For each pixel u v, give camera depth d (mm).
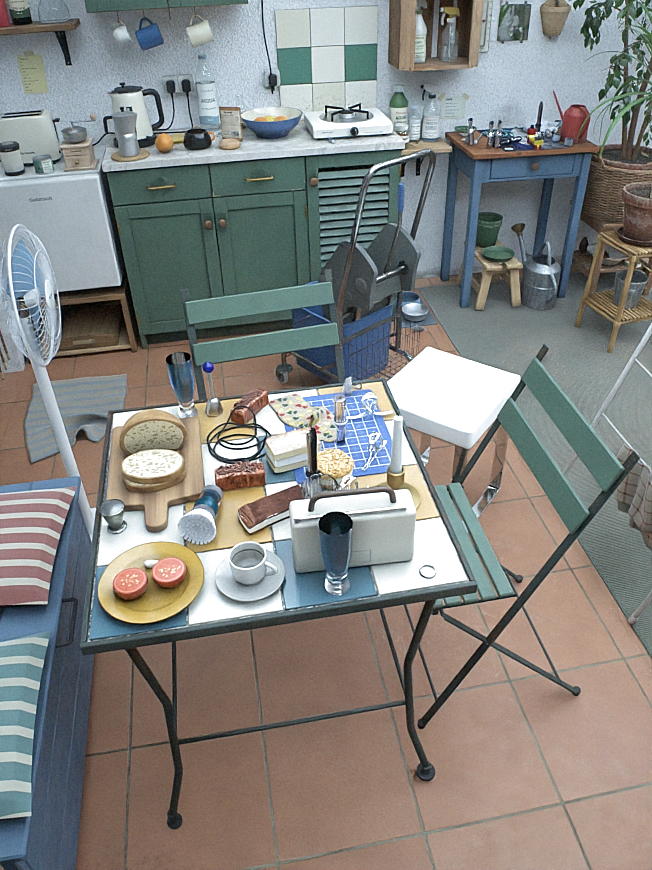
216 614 1145
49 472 2559
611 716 1747
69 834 1416
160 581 1158
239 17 2905
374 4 2966
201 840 1533
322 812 1578
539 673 1692
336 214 3026
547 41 3181
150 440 1430
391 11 2953
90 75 2932
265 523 1295
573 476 2475
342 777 1642
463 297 3466
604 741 1695
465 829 1540
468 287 3437
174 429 1428
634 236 2924
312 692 1824
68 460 2062
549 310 3469
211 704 1801
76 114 3011
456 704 1787
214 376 3054
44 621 1469
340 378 2040
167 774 1655
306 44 3004
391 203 3028
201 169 2798
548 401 1543
